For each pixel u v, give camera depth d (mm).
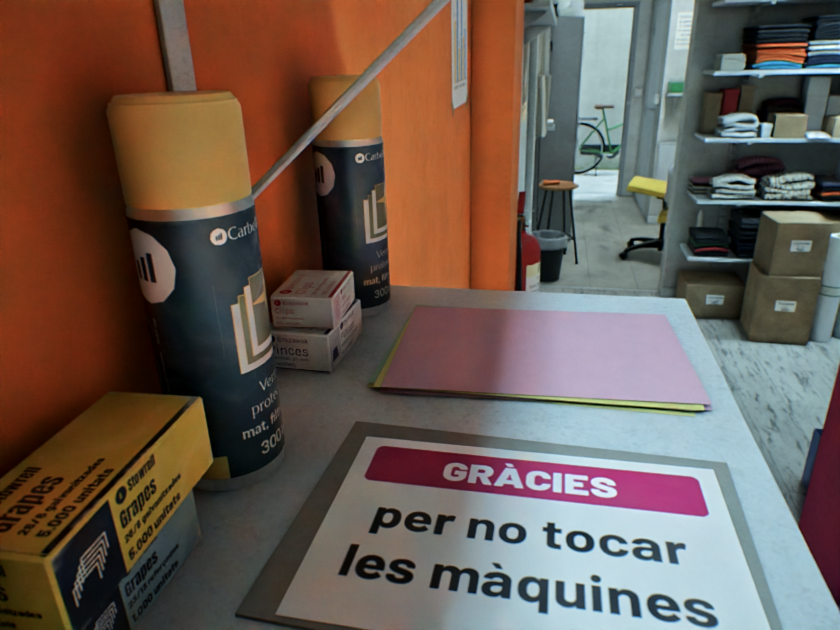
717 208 4010
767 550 281
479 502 312
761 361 3405
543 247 4532
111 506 223
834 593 1800
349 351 483
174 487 264
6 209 246
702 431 370
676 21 5474
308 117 536
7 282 248
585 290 4491
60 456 243
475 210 1593
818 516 1927
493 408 400
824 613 249
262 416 326
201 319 292
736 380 3217
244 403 316
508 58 1444
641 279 4677
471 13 1425
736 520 296
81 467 236
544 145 5113
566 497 314
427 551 282
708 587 259
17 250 252
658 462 340
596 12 8329
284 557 282
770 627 241
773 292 3504
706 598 254
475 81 1477
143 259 286
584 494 316
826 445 1900
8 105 244
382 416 394
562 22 4751
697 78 3757
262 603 258
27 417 262
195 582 272
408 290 606
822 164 3794
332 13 578
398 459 347
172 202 271
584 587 261
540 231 4751
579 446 355
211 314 293
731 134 3537
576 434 370
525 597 257
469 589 262
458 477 331
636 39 6730
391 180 817
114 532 225
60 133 271
